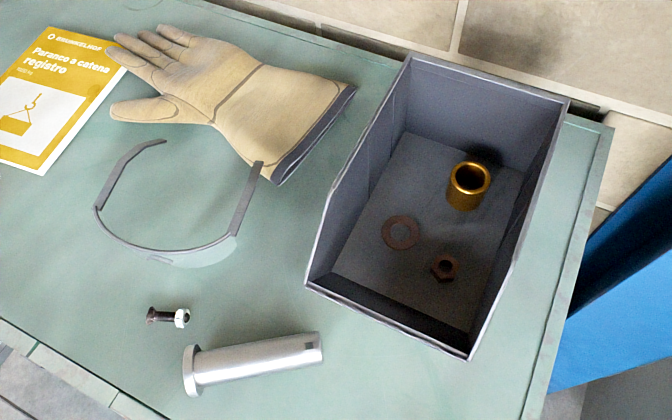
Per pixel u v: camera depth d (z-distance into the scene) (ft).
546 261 1.503
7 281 1.553
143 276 1.544
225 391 1.350
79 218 1.666
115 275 1.550
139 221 1.649
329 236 1.321
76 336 1.448
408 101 1.617
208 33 2.120
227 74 1.851
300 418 1.306
